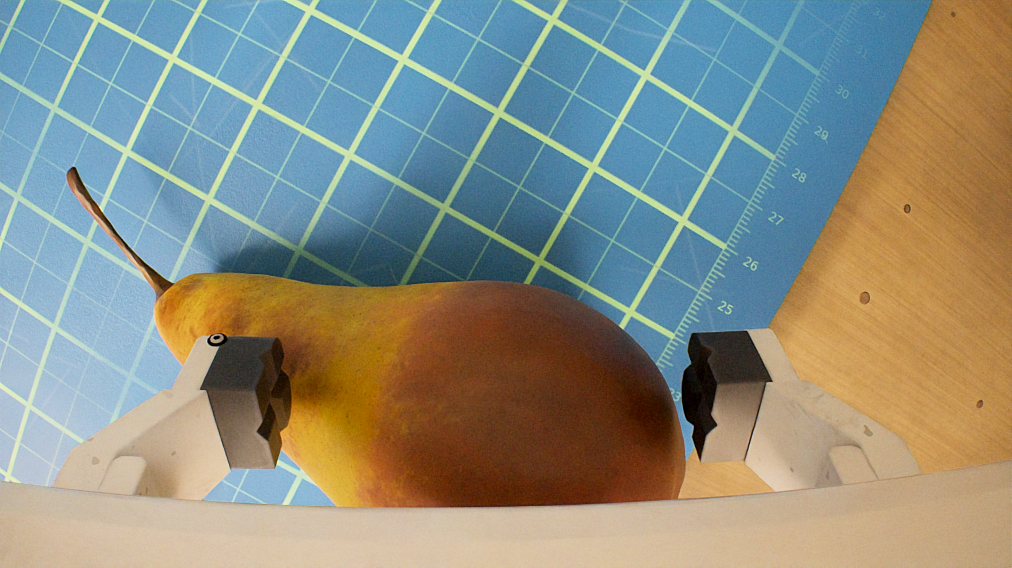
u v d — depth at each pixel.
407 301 0.133
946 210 0.181
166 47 0.161
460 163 0.169
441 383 0.115
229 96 0.163
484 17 0.165
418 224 0.171
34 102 0.160
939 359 0.188
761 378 0.114
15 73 0.158
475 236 0.172
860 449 0.096
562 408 0.113
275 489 0.178
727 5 0.167
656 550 0.074
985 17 0.174
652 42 0.168
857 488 0.081
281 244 0.169
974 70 0.176
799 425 0.108
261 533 0.075
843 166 0.175
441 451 0.111
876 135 0.177
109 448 0.095
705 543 0.074
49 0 0.156
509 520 0.079
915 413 0.190
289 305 0.141
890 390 0.188
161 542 0.072
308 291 0.145
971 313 0.186
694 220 0.174
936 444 0.192
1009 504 0.075
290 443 0.137
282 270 0.170
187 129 0.164
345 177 0.168
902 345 0.186
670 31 0.167
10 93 0.159
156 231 0.167
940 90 0.176
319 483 0.137
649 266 0.175
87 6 0.157
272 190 0.167
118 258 0.167
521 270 0.174
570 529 0.077
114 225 0.166
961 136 0.179
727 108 0.171
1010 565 0.067
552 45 0.166
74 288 0.167
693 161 0.172
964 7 0.173
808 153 0.174
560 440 0.111
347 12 0.162
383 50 0.164
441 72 0.166
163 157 0.164
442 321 0.123
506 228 0.172
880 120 0.177
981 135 0.179
